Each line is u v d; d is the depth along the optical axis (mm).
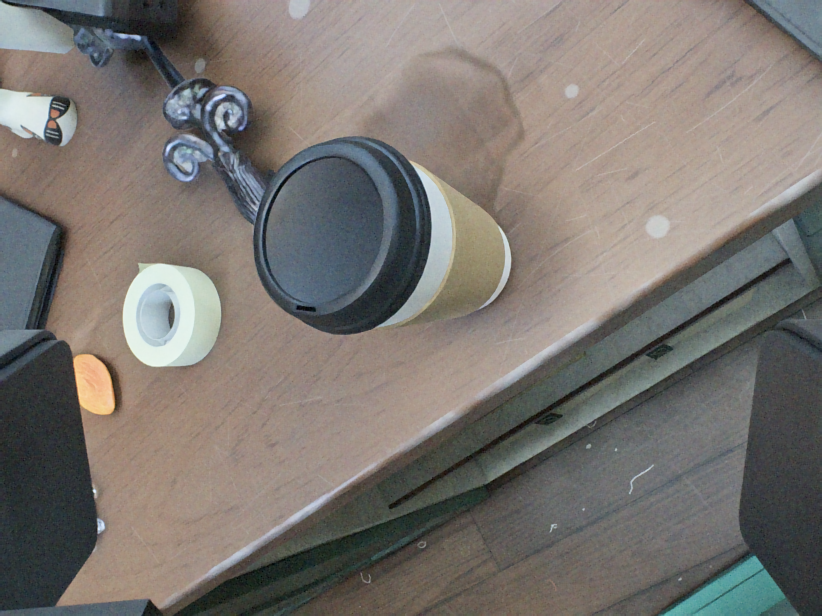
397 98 355
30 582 83
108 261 453
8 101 467
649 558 1181
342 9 374
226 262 405
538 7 322
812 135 268
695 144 287
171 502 418
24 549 82
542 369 329
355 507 905
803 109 269
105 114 460
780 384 89
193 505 409
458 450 909
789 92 272
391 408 350
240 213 402
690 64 290
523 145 323
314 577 1046
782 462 89
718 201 282
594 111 308
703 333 1053
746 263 759
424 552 1379
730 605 982
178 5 432
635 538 1193
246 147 402
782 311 1103
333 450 365
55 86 486
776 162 273
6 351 83
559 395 850
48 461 87
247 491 391
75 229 470
